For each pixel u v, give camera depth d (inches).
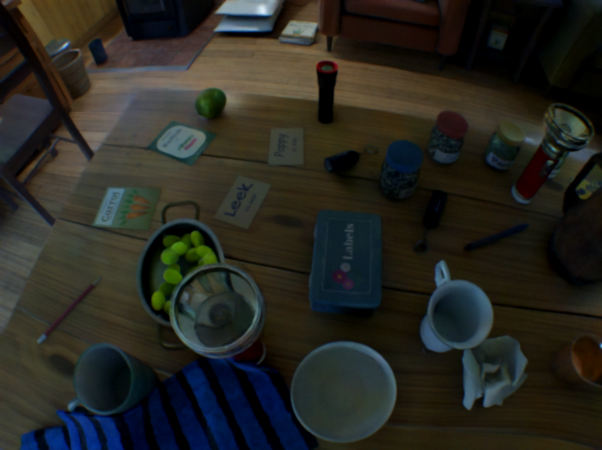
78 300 18.54
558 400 14.64
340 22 72.11
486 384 14.69
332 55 80.37
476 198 21.88
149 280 19.12
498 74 77.81
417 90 72.75
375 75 75.68
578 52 58.59
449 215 21.21
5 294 49.29
